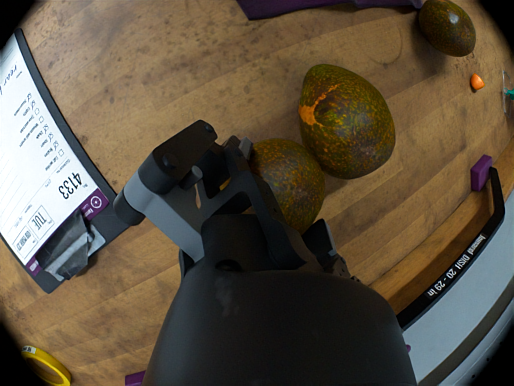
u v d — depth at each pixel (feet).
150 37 0.573
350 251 0.957
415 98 0.837
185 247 0.263
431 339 0.715
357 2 0.646
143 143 0.658
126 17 0.532
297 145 0.562
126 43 0.559
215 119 0.691
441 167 0.981
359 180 0.869
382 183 0.902
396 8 0.706
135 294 0.783
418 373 0.624
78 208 0.640
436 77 0.838
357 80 0.546
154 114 0.643
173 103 0.648
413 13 0.727
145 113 0.636
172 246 0.767
